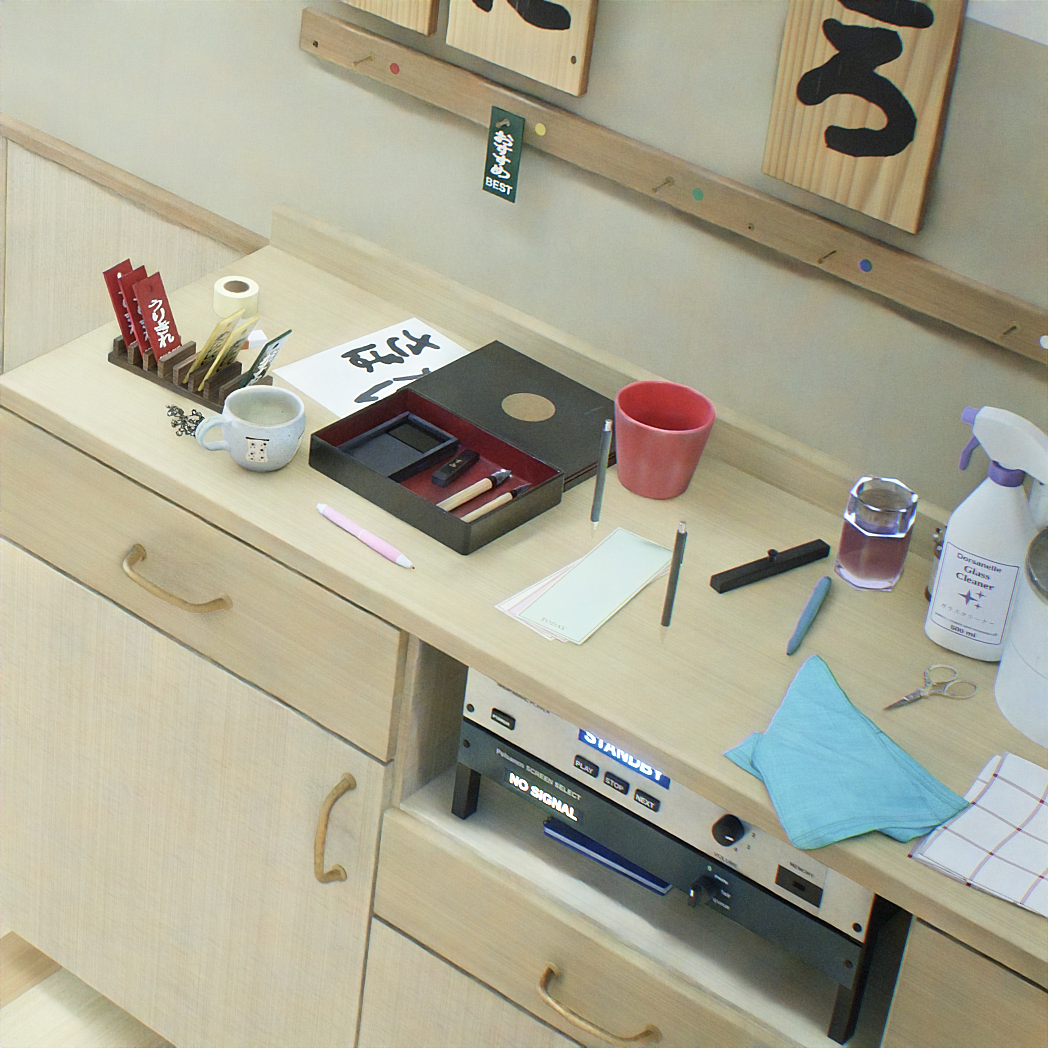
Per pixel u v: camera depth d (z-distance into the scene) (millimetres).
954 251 2904
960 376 2952
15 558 3367
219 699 3192
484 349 3333
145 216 3725
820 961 2751
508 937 2994
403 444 3157
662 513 3087
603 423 3205
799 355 3088
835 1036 2778
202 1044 3452
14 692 3465
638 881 2970
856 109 2884
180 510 3123
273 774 3172
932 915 2577
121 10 3645
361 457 3132
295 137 3508
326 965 3227
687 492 3124
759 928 2793
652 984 2867
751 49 2991
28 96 3832
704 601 2951
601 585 2962
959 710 2808
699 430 3053
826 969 2750
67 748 3430
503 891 2974
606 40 3121
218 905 3330
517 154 3226
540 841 3022
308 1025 3290
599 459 2989
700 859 2816
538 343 3313
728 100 3035
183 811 3312
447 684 3043
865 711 2801
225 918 3329
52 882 3554
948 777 2718
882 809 2657
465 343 3379
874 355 3019
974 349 2929
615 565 2994
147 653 3254
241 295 3395
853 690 2830
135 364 3287
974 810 2668
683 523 2810
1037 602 2723
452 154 3338
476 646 2872
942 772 2724
